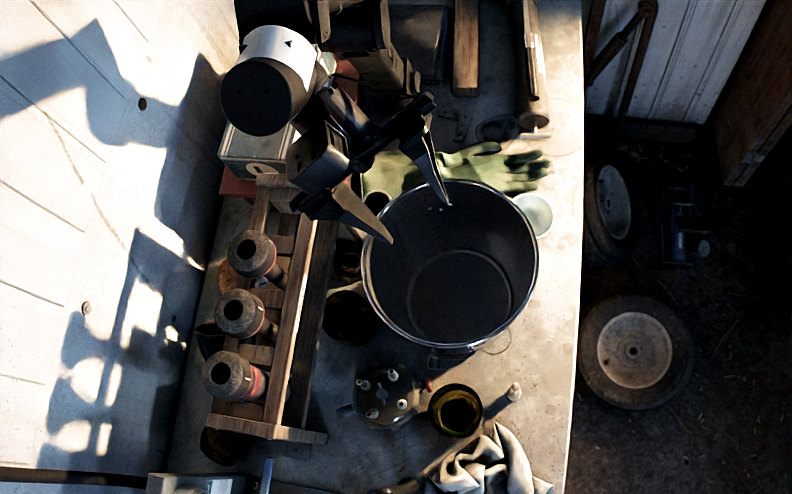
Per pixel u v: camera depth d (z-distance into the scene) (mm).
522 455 835
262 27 465
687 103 1739
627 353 1651
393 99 1032
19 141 610
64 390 713
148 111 856
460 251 975
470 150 1021
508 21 1115
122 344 836
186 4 919
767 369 1650
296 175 461
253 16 480
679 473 1610
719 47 1456
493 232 877
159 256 921
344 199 577
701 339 1728
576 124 1013
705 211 1859
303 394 810
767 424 1595
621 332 1701
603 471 1662
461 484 801
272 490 897
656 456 1643
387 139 538
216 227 1085
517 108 1009
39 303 663
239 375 649
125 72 788
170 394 973
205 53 999
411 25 1130
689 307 1769
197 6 953
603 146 1690
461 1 1114
